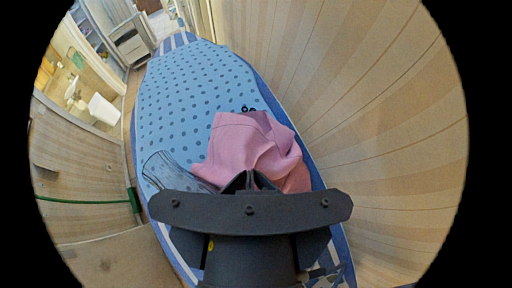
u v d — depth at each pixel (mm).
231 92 282
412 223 54
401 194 87
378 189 134
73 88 483
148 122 255
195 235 66
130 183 982
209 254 53
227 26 419
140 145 231
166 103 271
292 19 159
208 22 1091
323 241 58
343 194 55
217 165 211
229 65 309
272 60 290
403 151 83
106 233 394
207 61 315
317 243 58
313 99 228
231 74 299
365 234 167
